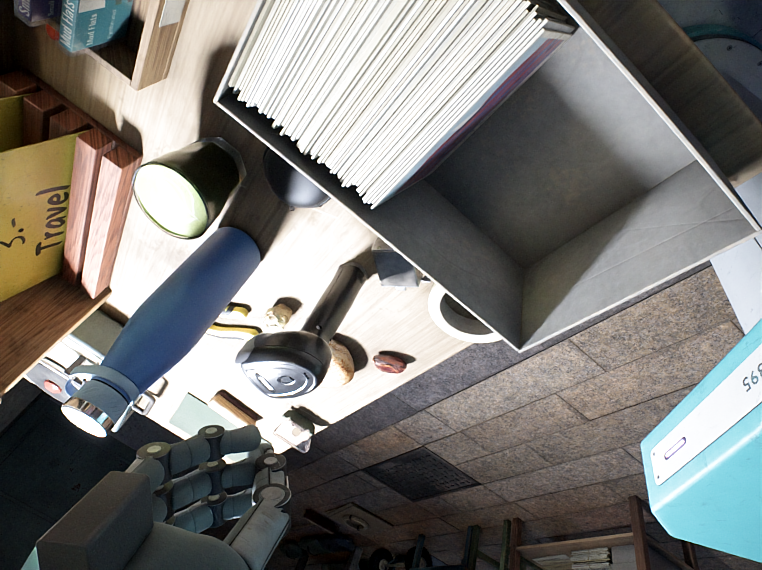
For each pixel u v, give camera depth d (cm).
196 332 43.4
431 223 37.4
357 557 360.9
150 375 39.2
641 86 21.2
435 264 34.6
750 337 32.9
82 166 48.5
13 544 230.3
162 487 19.5
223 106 29.2
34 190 47.9
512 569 223.6
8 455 249.5
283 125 29.5
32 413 267.5
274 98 28.5
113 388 36.4
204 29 37.7
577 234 39.5
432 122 26.2
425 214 37.6
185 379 84.1
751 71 74.6
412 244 34.1
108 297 71.6
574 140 34.3
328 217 47.5
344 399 70.8
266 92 28.1
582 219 38.5
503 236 42.1
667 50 28.8
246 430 21.7
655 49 29.0
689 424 37.8
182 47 39.5
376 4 23.0
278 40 25.8
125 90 44.5
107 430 35.6
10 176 43.5
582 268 35.7
